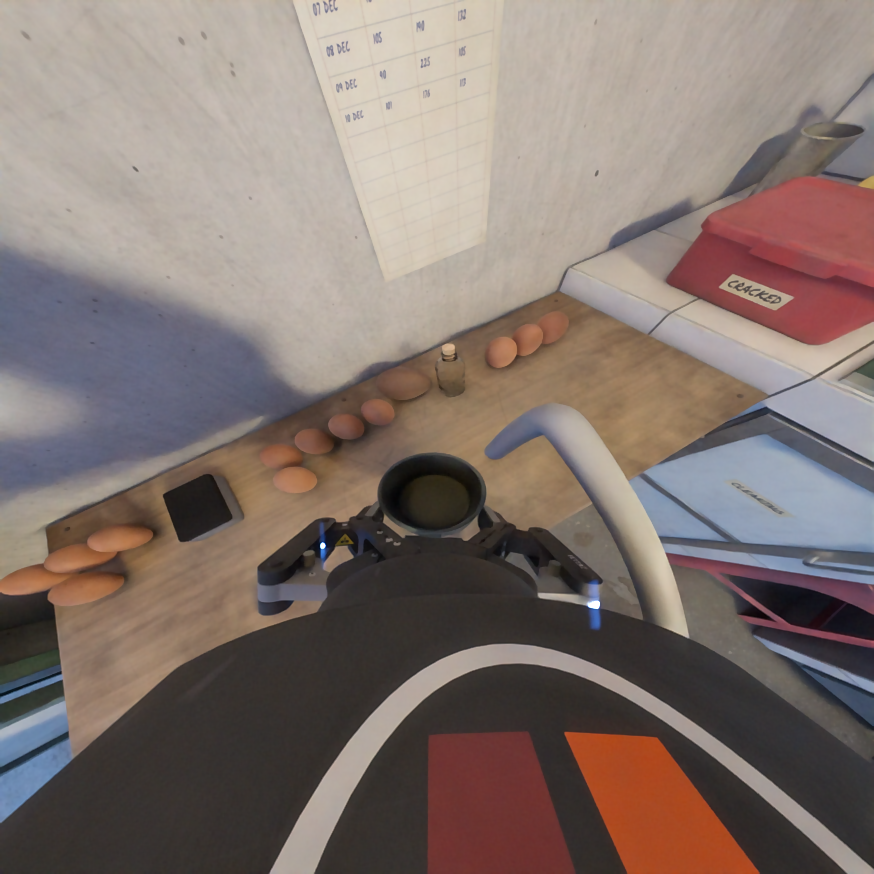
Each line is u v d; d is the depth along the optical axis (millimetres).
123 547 292
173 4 124
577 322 425
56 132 136
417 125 198
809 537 442
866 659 619
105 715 255
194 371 278
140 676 267
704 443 461
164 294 212
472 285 366
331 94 167
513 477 322
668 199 412
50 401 237
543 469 323
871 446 305
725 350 346
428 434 359
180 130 153
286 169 186
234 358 287
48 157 140
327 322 305
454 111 202
